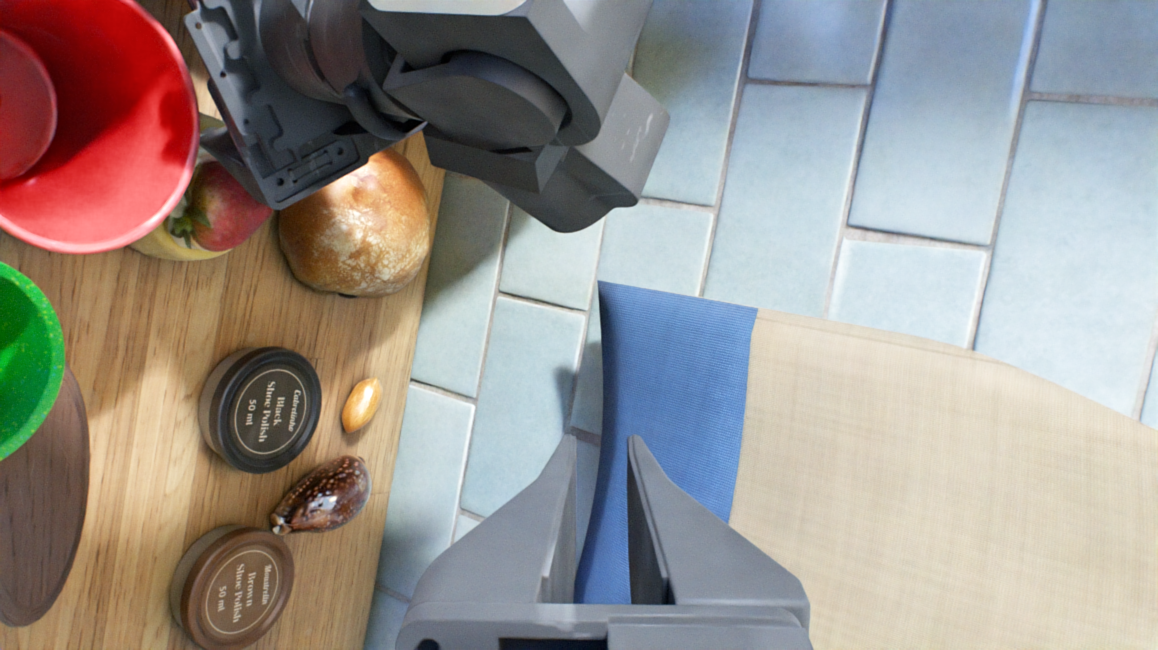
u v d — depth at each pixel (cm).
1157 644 39.1
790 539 46.8
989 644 41.5
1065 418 41.8
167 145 44.1
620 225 62.6
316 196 57.3
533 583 15.7
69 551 47.6
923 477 44.2
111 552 54.9
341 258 57.7
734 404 50.1
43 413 39.6
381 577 73.6
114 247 41.5
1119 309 46.4
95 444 52.9
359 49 31.4
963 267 50.5
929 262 51.5
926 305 51.5
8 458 44.4
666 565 16.3
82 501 47.7
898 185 52.6
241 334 59.0
